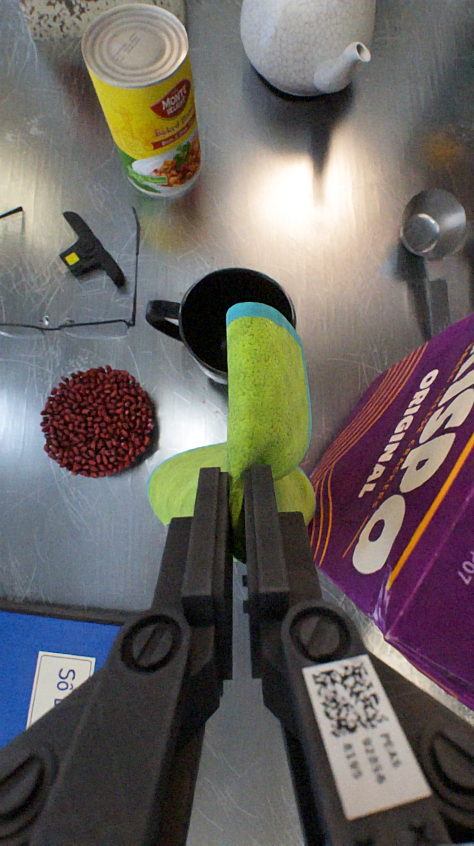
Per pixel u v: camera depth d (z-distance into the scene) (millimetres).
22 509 298
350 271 341
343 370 325
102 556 293
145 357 322
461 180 361
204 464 183
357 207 352
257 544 70
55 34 375
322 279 339
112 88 253
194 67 375
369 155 363
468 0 402
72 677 265
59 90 366
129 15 262
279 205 350
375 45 387
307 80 337
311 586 70
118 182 350
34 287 330
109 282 332
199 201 349
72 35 377
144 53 257
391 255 345
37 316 325
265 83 374
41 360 319
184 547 80
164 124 281
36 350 320
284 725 63
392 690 54
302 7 295
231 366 102
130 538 296
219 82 373
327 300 335
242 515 93
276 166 358
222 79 373
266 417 98
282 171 357
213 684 62
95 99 365
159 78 252
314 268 340
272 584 62
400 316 335
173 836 52
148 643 57
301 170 358
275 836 264
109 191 348
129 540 296
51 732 50
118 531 297
